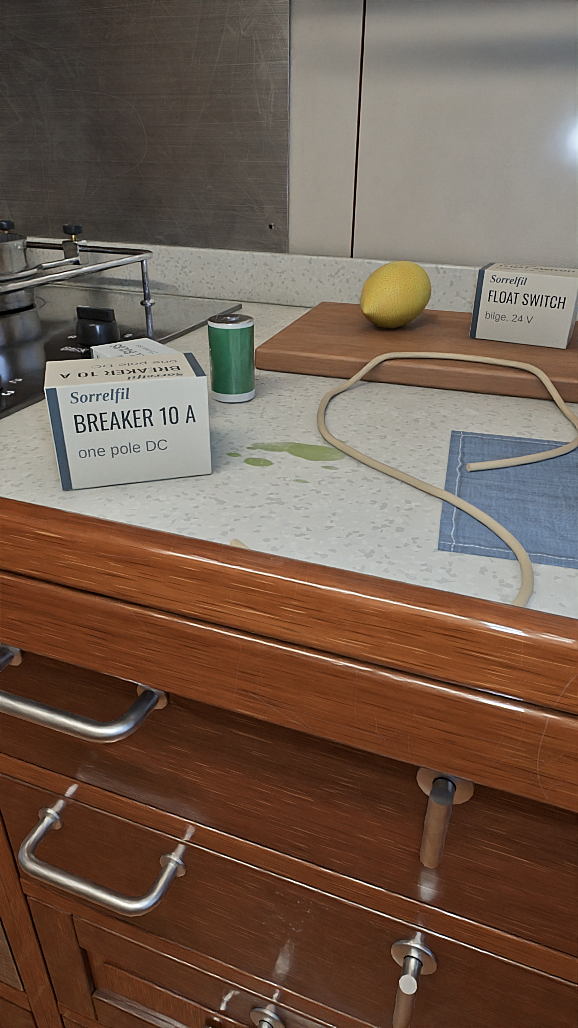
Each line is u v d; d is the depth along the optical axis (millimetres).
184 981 501
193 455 386
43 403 501
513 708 232
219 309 775
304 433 456
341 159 745
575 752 229
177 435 377
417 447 437
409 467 409
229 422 472
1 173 895
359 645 243
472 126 687
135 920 485
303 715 268
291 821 369
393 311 611
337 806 350
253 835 387
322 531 339
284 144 754
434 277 751
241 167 782
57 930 539
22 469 399
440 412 496
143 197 840
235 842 397
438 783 307
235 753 360
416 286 613
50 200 887
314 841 370
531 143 676
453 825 326
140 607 278
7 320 711
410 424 473
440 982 388
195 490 377
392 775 325
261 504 364
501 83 663
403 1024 363
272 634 256
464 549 323
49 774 437
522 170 689
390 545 328
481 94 672
